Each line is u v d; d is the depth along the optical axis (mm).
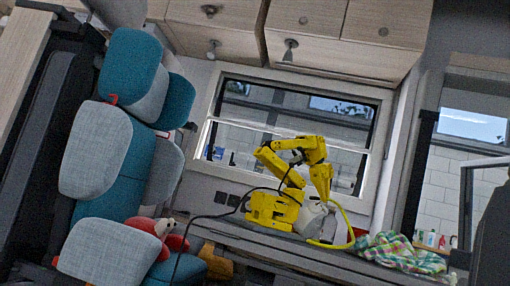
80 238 626
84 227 629
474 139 4609
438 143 4607
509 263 815
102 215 774
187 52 1696
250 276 599
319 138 777
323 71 1487
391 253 641
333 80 1549
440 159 4560
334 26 1219
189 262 784
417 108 1242
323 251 565
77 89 734
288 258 565
